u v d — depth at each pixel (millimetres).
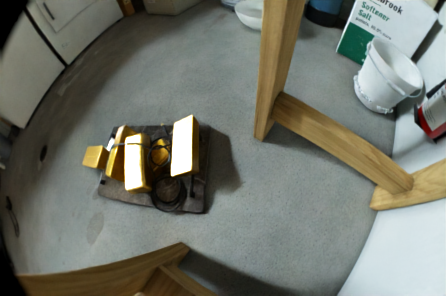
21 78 487
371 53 488
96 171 570
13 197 487
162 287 250
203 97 675
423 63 449
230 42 809
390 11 401
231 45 798
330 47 804
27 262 332
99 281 125
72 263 413
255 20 727
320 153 580
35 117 738
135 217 509
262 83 347
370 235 456
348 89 688
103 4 813
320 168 560
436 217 215
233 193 539
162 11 976
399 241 307
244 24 881
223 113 645
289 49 291
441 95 225
